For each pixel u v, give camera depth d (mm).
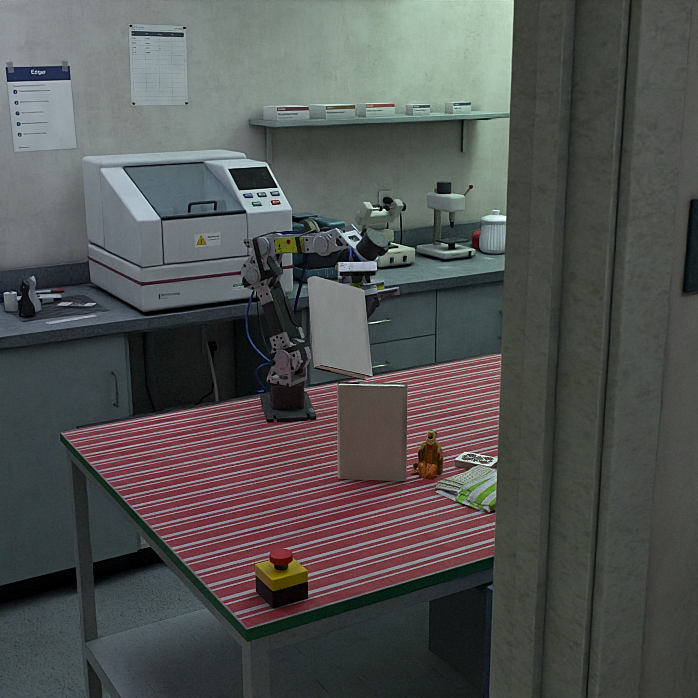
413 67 4317
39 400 3196
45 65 3565
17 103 3545
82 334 3199
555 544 894
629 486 845
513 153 870
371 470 2287
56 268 3721
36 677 2963
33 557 3300
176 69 3802
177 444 2511
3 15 3461
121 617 3278
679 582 930
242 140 3999
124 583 3490
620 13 749
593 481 843
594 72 779
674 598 931
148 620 3260
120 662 2621
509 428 927
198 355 4099
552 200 820
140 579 3517
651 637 927
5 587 3365
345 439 2274
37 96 3573
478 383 2970
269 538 2018
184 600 3379
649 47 749
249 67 3947
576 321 833
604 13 762
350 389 2243
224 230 3375
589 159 796
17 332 3121
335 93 4158
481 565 1932
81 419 3279
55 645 3124
